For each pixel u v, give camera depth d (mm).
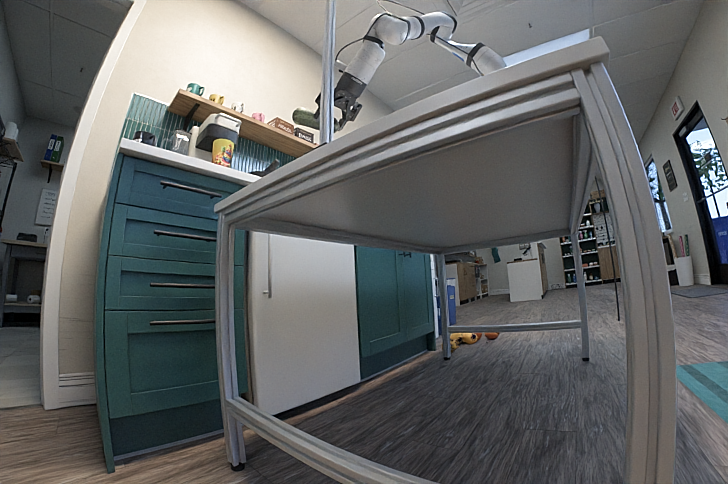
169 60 1255
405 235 1218
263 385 847
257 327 887
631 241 198
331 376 1096
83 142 886
